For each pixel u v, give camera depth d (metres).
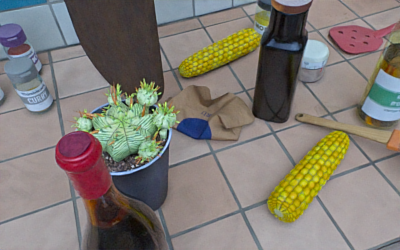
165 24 0.835
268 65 0.542
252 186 0.548
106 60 0.638
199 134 0.607
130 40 0.537
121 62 0.603
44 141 0.614
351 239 0.493
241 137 0.610
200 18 0.846
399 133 0.546
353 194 0.536
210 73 0.720
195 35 0.803
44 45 0.764
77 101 0.675
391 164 0.569
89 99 0.678
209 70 0.714
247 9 0.865
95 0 0.536
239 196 0.537
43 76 0.722
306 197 0.491
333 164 0.528
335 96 0.669
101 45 0.614
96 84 0.704
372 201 0.529
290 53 0.514
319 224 0.507
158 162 0.428
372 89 0.574
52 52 0.771
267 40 0.520
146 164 0.407
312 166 0.516
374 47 0.747
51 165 0.582
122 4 0.493
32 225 0.516
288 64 0.529
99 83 0.706
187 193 0.542
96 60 0.667
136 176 0.417
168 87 0.695
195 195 0.540
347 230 0.501
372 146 0.593
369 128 0.570
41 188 0.555
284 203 0.476
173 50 0.770
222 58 0.703
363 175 0.557
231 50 0.708
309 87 0.687
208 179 0.557
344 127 0.583
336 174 0.561
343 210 0.520
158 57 0.528
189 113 0.632
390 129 0.615
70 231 0.508
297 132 0.615
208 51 0.695
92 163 0.252
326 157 0.525
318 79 0.693
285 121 0.627
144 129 0.422
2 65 0.745
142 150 0.387
